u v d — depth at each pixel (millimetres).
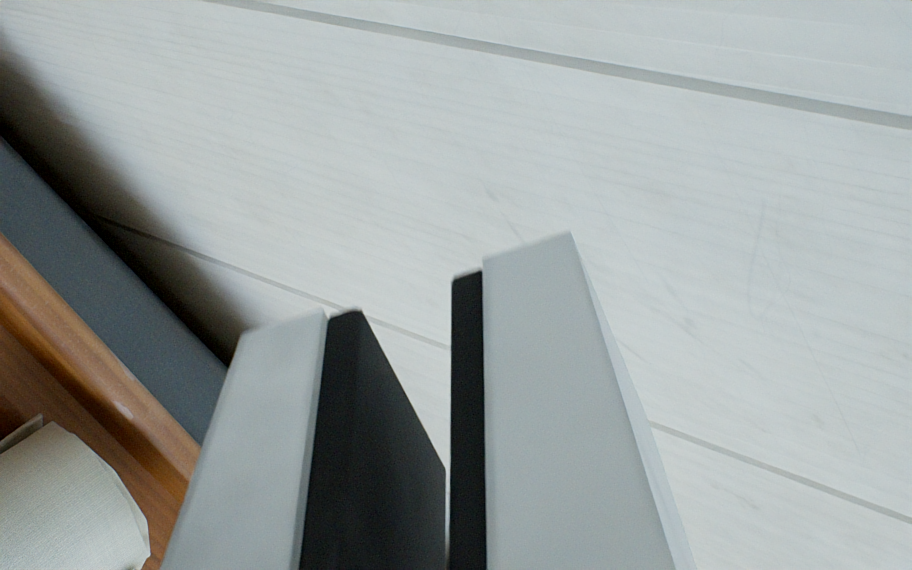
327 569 63
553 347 69
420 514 78
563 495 61
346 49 293
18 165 462
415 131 306
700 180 253
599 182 276
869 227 234
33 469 439
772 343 289
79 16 368
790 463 335
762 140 231
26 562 426
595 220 290
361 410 73
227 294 512
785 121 223
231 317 537
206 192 428
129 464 508
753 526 386
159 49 354
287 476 69
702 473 375
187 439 472
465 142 296
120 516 444
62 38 390
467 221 330
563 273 73
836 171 226
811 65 207
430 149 309
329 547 64
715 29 213
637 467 60
